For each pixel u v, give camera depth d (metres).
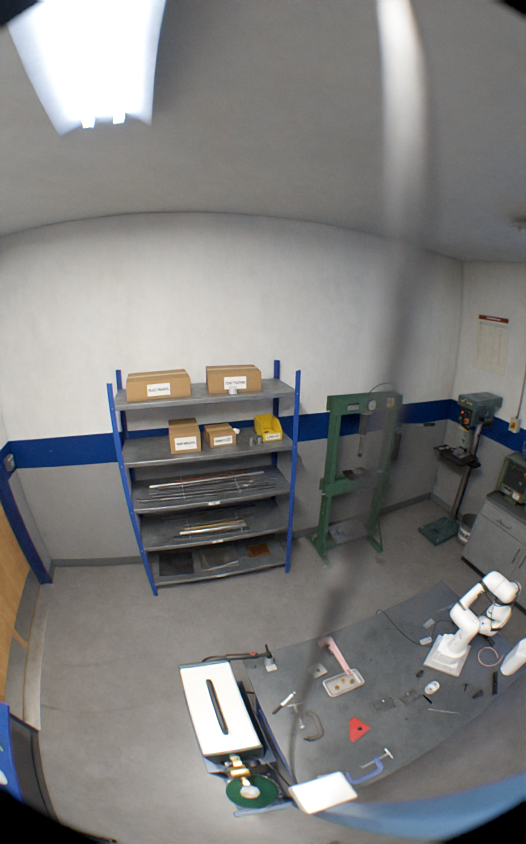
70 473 2.124
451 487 3.284
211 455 2.015
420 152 0.055
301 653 1.076
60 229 1.593
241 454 2.084
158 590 2.274
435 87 0.415
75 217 1.550
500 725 0.749
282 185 1.425
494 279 2.431
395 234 2.248
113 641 1.679
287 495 2.849
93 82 0.355
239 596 2.303
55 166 0.806
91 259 1.754
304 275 2.291
